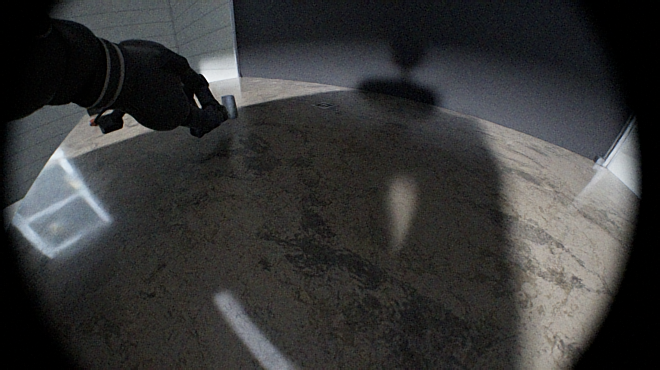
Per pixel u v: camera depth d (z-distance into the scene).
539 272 0.098
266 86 0.723
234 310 0.090
